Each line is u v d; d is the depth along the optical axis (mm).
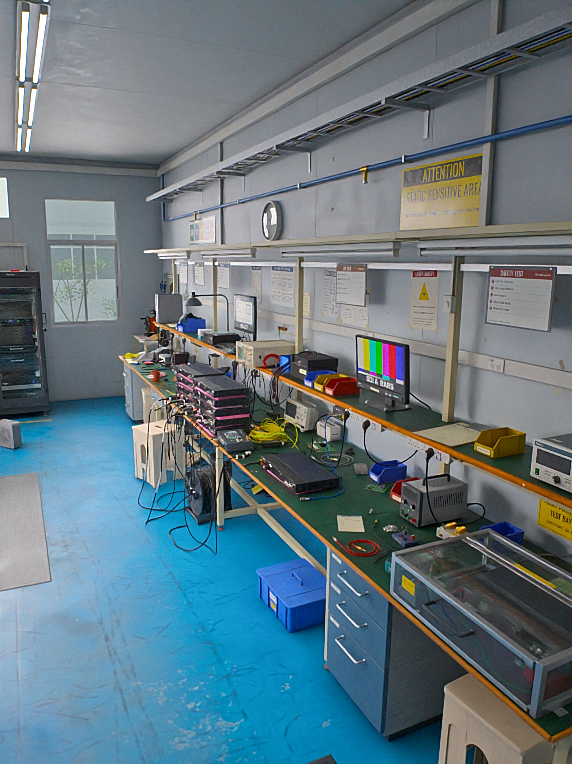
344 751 2091
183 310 6834
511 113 2215
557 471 1773
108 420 6506
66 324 7249
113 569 3348
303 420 3672
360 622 2159
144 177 7304
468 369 2558
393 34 2755
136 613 2927
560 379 2096
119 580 3232
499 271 2201
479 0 2294
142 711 2273
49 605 2978
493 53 2024
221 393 3503
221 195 5282
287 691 2396
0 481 4653
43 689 2378
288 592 2864
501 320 2212
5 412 6423
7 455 5291
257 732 2177
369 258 3199
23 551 3527
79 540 3692
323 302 3715
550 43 1897
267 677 2479
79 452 5404
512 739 1600
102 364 7529
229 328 5401
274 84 3989
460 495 2413
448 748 1835
